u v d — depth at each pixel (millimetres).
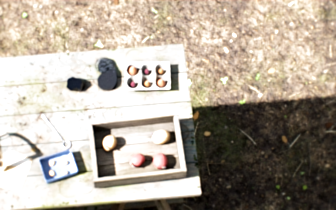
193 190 3211
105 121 3226
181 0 4416
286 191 4037
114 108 3330
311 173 4079
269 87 4240
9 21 4354
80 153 3259
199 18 4376
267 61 4296
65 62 3401
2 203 3180
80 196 3195
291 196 4030
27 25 4345
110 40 4325
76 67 3394
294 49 4323
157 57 3414
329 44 4332
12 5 4389
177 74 3389
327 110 4201
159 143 3231
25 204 3180
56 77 3376
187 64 4281
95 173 3149
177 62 3409
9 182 3209
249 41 4336
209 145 4120
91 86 3364
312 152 4118
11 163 3237
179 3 4408
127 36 4332
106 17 4376
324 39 4344
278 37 4347
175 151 3246
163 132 3228
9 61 3399
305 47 4327
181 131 3299
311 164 4097
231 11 4399
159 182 3221
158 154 3202
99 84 3349
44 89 3353
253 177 4060
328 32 4362
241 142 4131
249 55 4307
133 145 3252
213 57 4297
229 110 4190
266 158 4102
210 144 4122
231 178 4062
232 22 4374
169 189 3211
